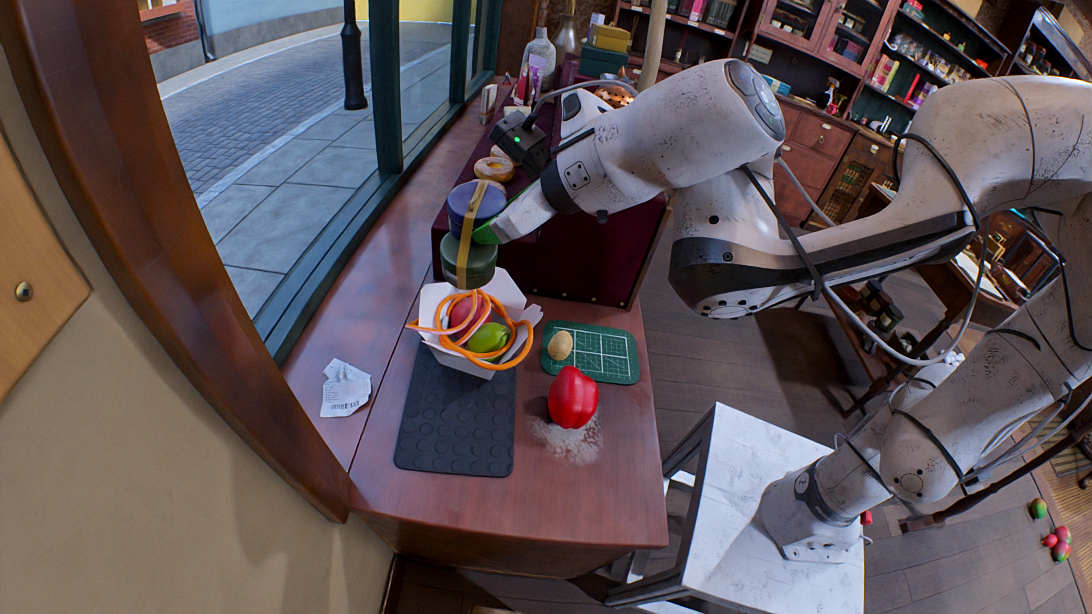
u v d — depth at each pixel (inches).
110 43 3.41
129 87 4.14
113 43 3.48
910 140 8.54
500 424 22.30
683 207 12.57
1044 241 79.40
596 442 22.51
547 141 41.75
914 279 96.61
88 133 3.50
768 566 20.86
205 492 8.11
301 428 12.81
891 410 16.76
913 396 14.75
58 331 3.63
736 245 10.78
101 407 4.95
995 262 37.89
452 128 54.54
